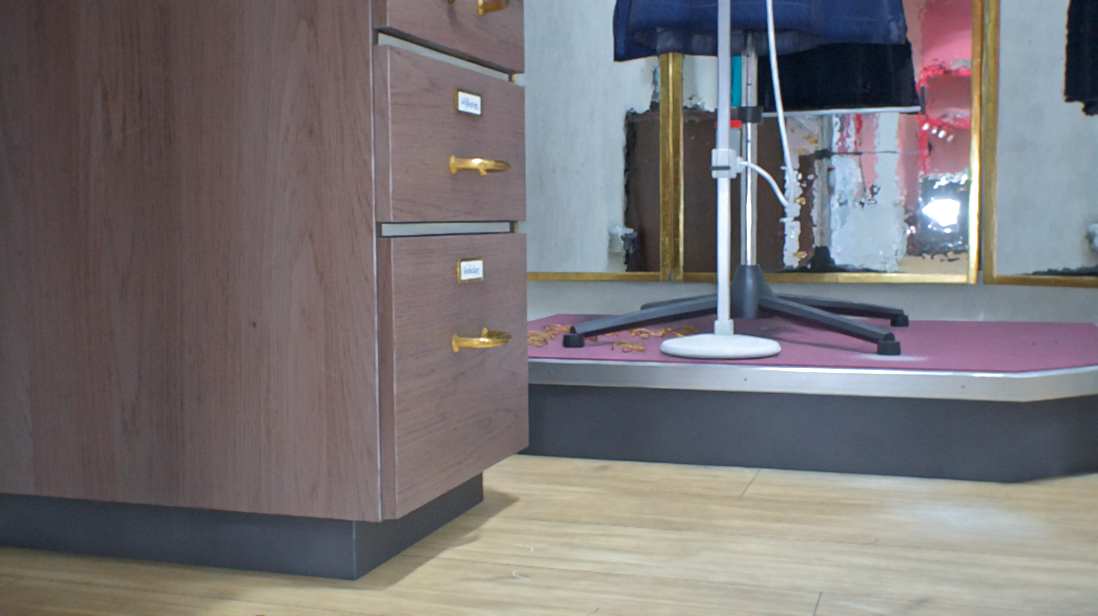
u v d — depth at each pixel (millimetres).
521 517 1481
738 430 1765
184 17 1220
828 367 1709
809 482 1662
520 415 1531
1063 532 1389
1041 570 1241
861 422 1708
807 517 1468
